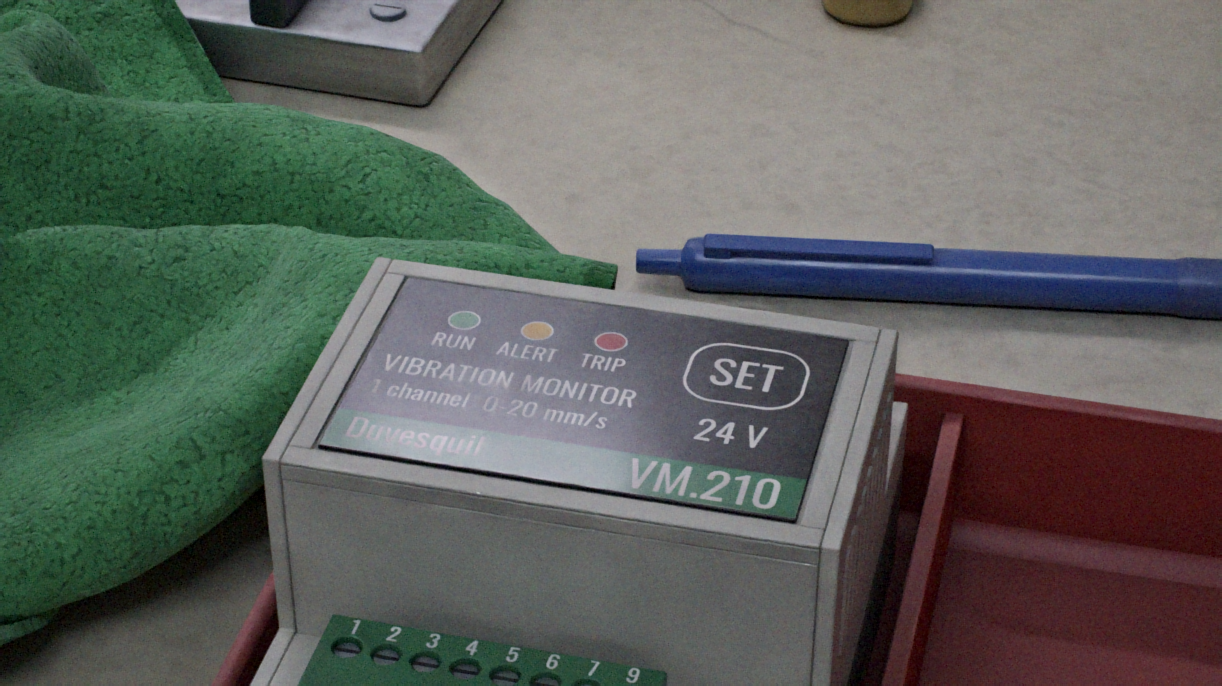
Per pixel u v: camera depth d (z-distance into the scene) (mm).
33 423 408
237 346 391
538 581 316
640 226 472
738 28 534
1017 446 384
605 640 319
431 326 338
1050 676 368
